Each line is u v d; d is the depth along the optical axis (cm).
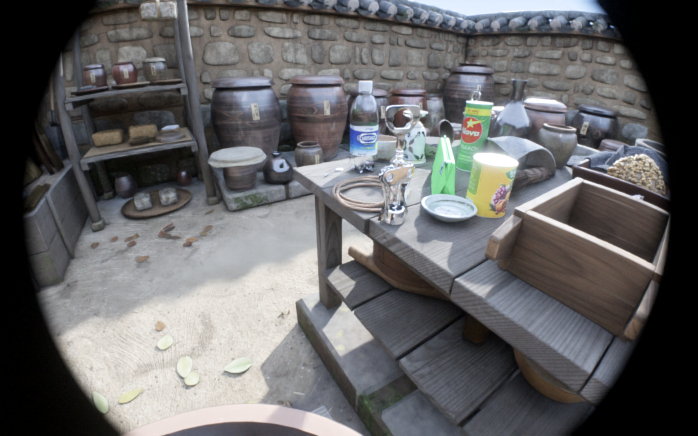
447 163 52.4
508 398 47.6
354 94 252.8
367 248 145.2
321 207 76.5
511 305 30.9
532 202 35.1
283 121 266.7
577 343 25.4
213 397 74.8
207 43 209.1
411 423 59.7
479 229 46.5
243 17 214.2
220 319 101.8
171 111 212.8
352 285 77.1
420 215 51.0
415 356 57.2
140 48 184.7
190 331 95.9
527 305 30.7
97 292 109.8
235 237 153.7
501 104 307.3
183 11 141.4
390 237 45.5
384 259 74.1
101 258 131.9
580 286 28.4
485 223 48.4
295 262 134.1
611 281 25.4
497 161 47.9
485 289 33.4
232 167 173.2
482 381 51.3
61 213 130.0
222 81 182.9
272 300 111.5
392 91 286.0
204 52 209.9
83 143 184.5
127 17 171.4
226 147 203.8
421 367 54.8
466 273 36.3
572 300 29.4
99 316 97.9
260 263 133.2
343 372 73.3
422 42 318.5
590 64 247.6
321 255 84.7
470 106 68.1
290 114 227.1
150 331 94.4
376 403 65.4
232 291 115.6
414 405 63.6
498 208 49.1
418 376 53.0
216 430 26.9
